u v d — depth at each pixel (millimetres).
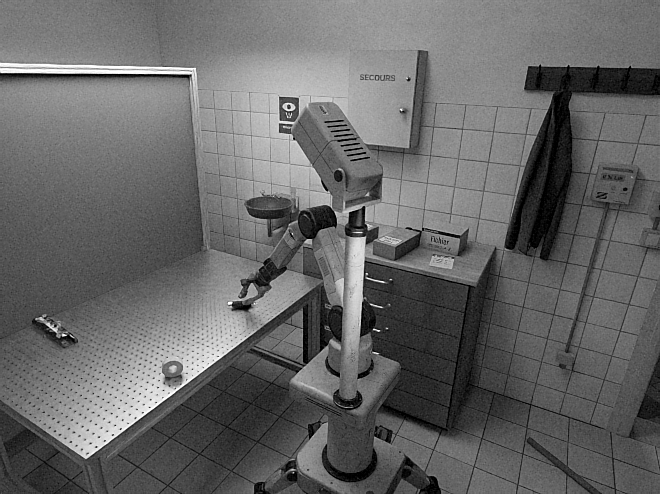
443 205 2364
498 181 2188
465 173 2253
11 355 1576
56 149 1696
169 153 2172
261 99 2702
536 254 2214
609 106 1870
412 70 2066
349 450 1495
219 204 3166
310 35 2413
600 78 1838
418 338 2124
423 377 2185
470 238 2352
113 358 1571
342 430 1470
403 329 2149
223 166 3029
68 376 1474
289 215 2892
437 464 2101
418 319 2089
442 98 2187
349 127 1082
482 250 2228
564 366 2293
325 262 1382
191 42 2816
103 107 1826
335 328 1380
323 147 1031
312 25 2389
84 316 1827
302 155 2691
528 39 1932
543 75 1932
